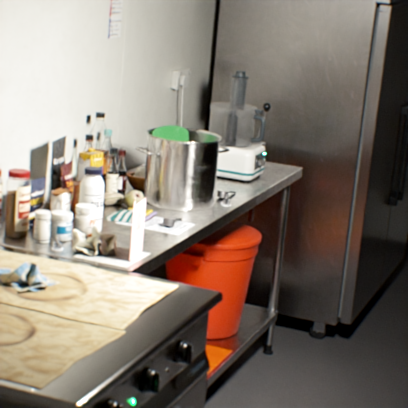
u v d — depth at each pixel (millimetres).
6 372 2498
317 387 4841
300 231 5266
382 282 5917
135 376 2749
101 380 2504
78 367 2565
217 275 4601
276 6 5092
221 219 4027
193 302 3077
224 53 5230
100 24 4183
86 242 3464
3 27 3535
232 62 5224
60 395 2407
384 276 5945
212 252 4558
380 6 4920
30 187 3518
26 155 3817
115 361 2618
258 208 5321
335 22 5006
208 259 4565
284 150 5215
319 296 5295
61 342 2703
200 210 4077
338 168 5136
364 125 5061
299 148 5186
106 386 2493
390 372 5084
